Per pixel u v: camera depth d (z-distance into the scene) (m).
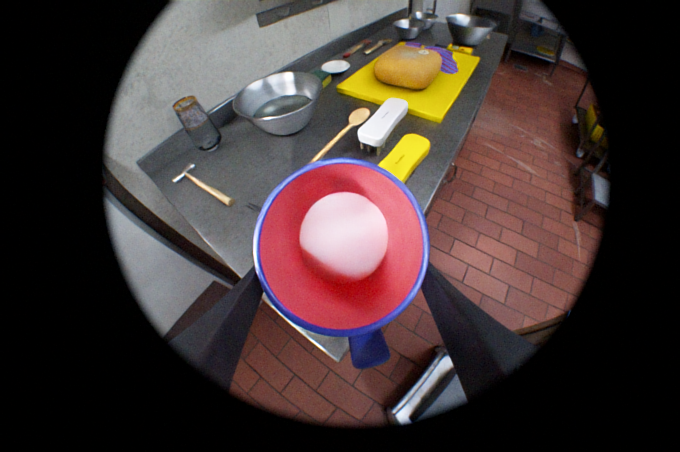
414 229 0.126
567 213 1.320
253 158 0.552
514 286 1.076
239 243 0.402
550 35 2.424
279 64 0.756
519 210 1.371
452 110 0.638
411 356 0.922
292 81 0.650
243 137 0.611
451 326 0.085
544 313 0.961
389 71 0.659
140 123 0.469
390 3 1.165
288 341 0.987
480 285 1.101
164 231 0.619
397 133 0.582
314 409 0.790
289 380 0.875
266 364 0.919
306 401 0.815
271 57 0.717
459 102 0.664
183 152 0.582
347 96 0.719
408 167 0.429
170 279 0.593
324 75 0.761
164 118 0.517
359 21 1.016
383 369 0.895
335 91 0.745
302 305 0.118
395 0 1.193
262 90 0.635
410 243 0.135
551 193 1.434
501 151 1.729
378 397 0.820
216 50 0.560
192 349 0.058
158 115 0.501
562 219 1.296
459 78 0.726
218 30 0.539
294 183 0.124
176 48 0.472
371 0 1.019
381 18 1.135
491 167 1.625
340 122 0.628
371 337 0.110
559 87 2.407
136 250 0.475
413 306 1.065
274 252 0.130
